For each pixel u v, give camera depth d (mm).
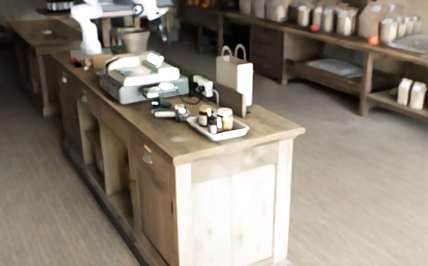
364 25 5390
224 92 2706
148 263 2765
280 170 2519
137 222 2888
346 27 5580
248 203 2498
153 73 2873
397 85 5552
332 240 3131
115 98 2857
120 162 3390
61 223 3337
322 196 3668
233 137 2333
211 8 7990
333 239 3141
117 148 3344
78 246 3085
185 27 10353
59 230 3257
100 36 9847
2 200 3640
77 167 4011
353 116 5326
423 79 5447
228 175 2369
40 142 4680
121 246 3081
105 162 3321
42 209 3513
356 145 4575
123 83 2785
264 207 2564
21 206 3555
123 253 3012
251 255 2629
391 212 3450
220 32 7600
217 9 7872
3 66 7508
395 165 4166
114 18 8690
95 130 3809
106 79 2964
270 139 2358
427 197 3649
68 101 4005
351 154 4383
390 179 3923
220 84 2730
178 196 2250
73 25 10119
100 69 3580
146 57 3071
